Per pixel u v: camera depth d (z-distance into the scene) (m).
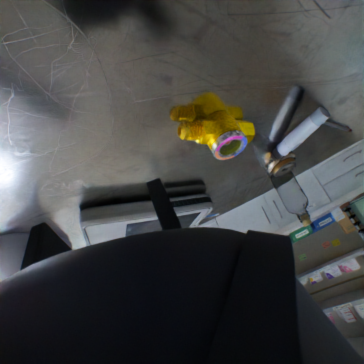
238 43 0.121
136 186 0.237
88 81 0.116
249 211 1.421
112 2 0.084
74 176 0.188
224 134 0.157
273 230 1.293
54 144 0.148
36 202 0.203
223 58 0.129
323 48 0.138
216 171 0.262
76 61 0.103
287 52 0.134
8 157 0.141
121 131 0.161
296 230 1.399
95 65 0.109
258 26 0.113
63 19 0.083
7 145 0.132
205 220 0.427
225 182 0.298
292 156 0.274
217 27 0.108
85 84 0.117
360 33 0.135
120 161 0.192
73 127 0.142
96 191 0.221
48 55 0.094
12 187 0.170
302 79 0.162
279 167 0.275
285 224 1.265
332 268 1.230
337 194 1.148
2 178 0.157
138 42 0.105
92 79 0.116
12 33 0.081
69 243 0.321
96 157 0.177
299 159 0.312
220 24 0.107
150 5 0.090
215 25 0.107
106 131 0.156
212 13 0.100
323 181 1.220
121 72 0.118
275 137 0.234
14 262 0.242
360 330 1.182
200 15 0.100
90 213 0.232
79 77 0.111
